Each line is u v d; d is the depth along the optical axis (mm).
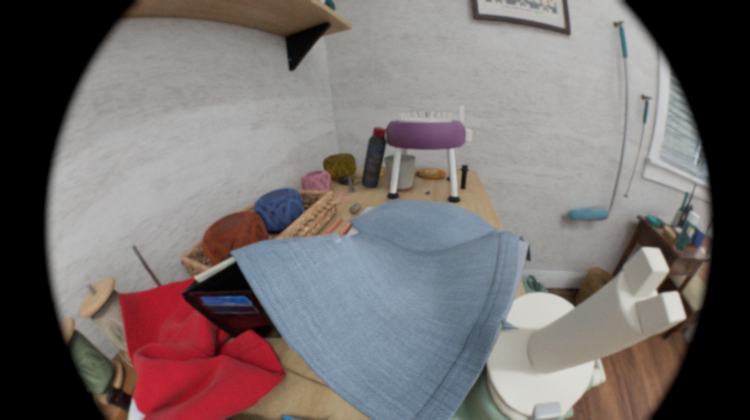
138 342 127
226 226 289
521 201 850
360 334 155
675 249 319
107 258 162
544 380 87
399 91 758
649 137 413
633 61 286
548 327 92
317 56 672
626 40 251
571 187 725
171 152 273
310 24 430
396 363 139
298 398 155
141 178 221
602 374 89
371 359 143
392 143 472
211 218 393
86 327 99
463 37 563
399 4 541
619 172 552
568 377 82
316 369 134
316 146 791
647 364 367
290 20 376
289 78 561
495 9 445
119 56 100
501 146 757
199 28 224
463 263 199
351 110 854
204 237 267
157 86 201
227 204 435
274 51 463
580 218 724
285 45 495
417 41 621
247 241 283
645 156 467
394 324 163
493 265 166
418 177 664
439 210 389
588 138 585
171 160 277
